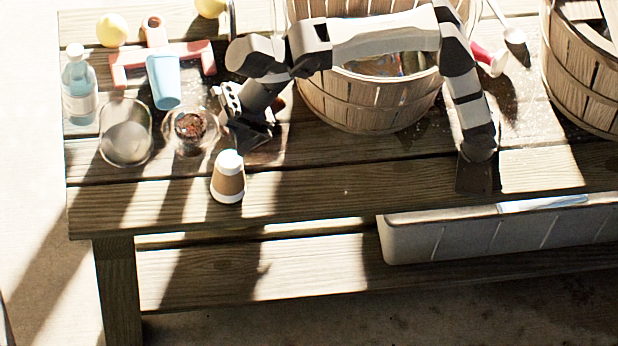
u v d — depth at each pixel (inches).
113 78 110.12
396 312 124.21
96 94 105.96
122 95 109.85
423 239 116.02
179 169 106.16
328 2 113.29
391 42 93.64
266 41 93.32
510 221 115.38
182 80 111.10
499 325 124.01
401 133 109.45
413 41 93.88
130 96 109.84
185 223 103.46
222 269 118.93
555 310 125.23
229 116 94.80
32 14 141.41
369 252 120.87
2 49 138.56
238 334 121.91
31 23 140.73
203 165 106.52
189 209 104.13
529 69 113.96
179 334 121.50
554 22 104.34
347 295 118.83
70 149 106.54
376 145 108.64
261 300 117.46
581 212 115.97
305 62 92.48
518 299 125.71
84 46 112.60
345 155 107.91
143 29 113.39
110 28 110.47
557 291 126.42
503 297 125.74
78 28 113.46
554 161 108.76
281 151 107.75
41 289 123.12
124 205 103.94
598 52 100.58
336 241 121.31
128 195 104.48
